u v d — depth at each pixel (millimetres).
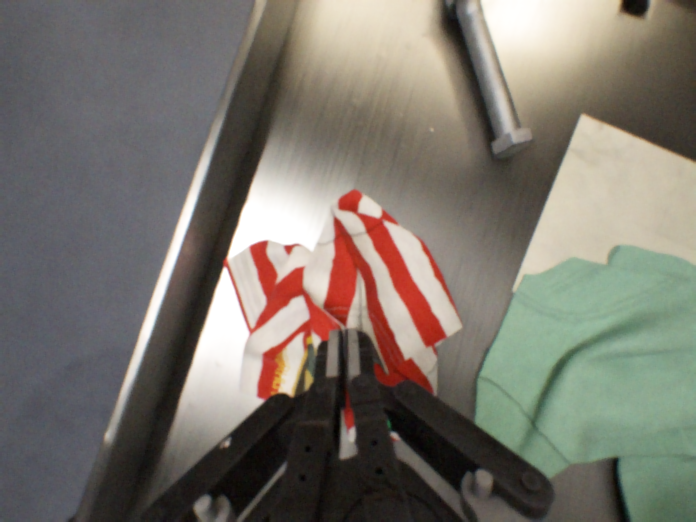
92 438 1004
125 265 1025
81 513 195
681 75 279
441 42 273
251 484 111
